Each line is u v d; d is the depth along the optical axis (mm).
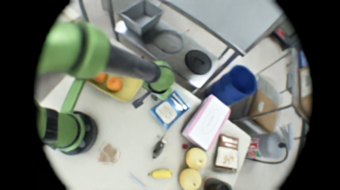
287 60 2329
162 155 506
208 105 545
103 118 502
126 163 465
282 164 1442
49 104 462
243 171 1297
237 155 543
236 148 552
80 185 395
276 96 1482
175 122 567
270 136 827
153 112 539
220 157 526
